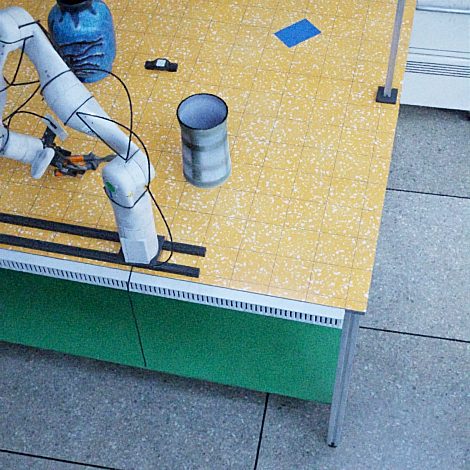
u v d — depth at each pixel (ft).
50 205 7.606
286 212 7.455
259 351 8.961
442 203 11.030
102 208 7.562
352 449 9.072
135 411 9.434
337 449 9.079
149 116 8.230
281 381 8.741
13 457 9.165
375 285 10.310
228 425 9.292
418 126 11.867
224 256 7.196
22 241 7.290
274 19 9.027
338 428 8.684
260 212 7.466
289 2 9.188
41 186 7.745
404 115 12.005
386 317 10.035
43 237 7.392
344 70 8.513
